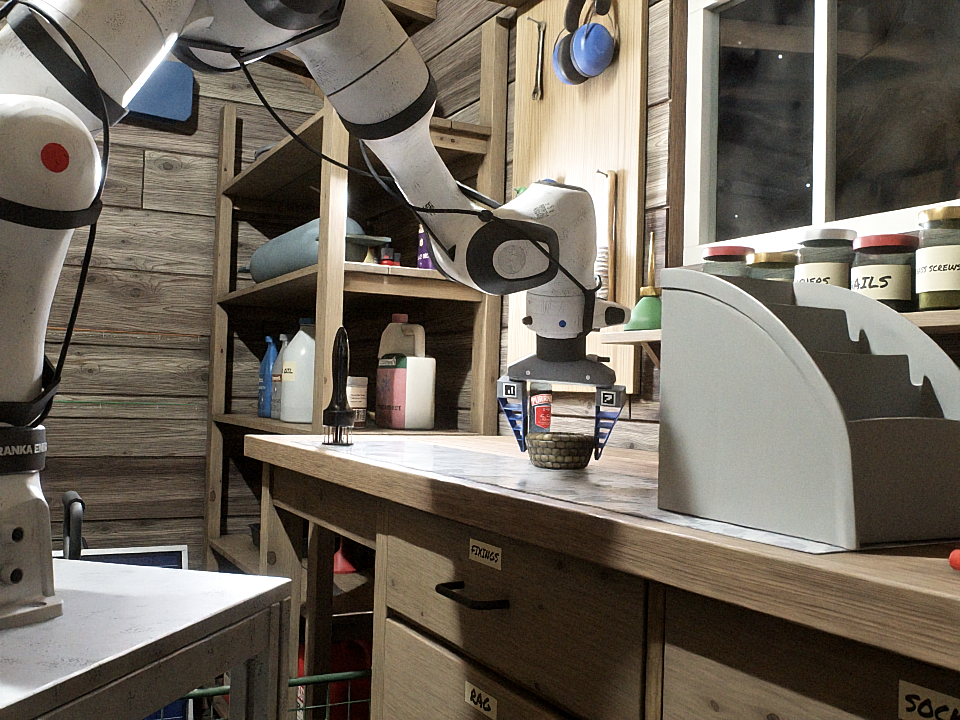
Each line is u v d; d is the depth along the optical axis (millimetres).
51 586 722
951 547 648
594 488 967
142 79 814
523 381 1212
